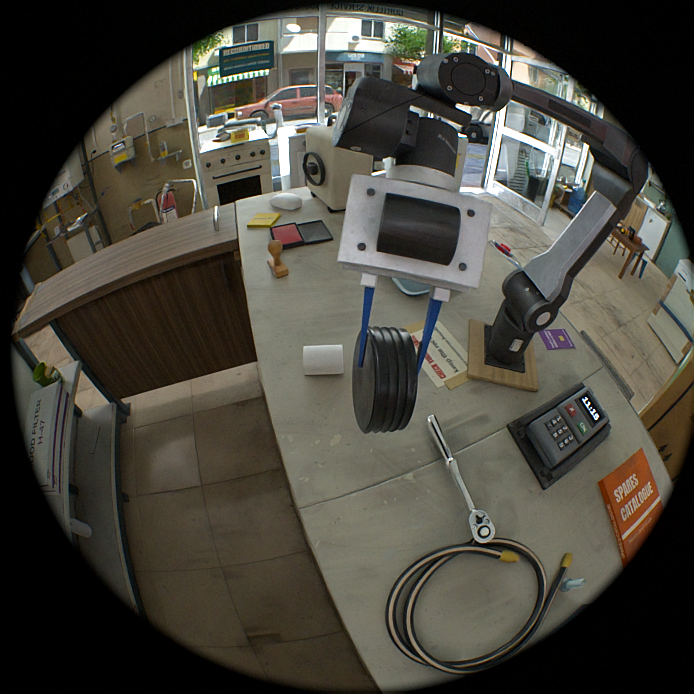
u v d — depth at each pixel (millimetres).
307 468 393
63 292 664
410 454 409
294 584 966
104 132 1420
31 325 580
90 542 765
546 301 377
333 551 320
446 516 350
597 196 296
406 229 213
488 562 302
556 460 355
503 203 3444
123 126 1498
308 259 698
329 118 738
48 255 1852
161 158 1860
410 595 272
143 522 1039
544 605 235
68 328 914
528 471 384
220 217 878
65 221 1766
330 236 762
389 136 206
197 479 1236
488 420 442
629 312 2172
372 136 205
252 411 1497
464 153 2307
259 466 1313
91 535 791
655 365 1736
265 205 912
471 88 171
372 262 241
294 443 416
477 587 279
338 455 407
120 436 1267
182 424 1417
